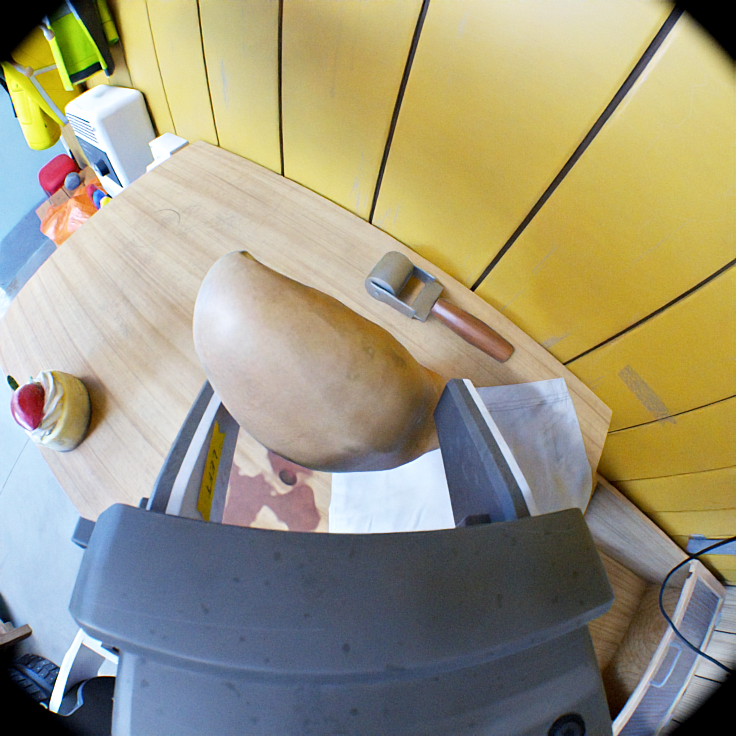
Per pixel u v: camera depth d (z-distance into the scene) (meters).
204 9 0.159
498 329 0.320
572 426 0.293
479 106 0.169
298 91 0.233
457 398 0.099
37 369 0.216
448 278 0.332
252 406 0.067
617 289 0.212
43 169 0.735
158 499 0.050
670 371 0.220
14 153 0.613
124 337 0.250
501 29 0.109
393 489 0.244
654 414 0.271
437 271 0.332
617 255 0.191
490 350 0.289
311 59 0.194
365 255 0.324
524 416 0.288
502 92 0.150
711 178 0.092
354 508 0.235
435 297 0.298
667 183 0.121
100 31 0.170
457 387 0.103
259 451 0.241
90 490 0.196
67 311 0.245
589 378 0.313
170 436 0.230
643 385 0.259
